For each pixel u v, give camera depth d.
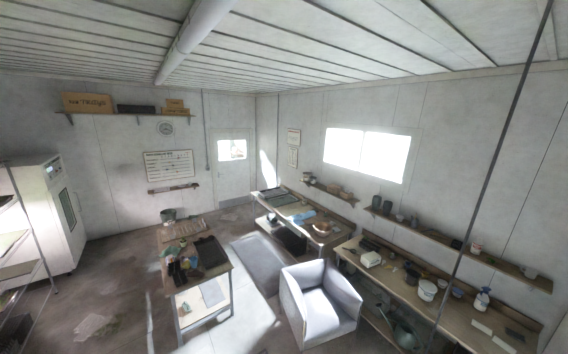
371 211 2.600
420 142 2.197
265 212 5.257
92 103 3.193
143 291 2.848
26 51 1.832
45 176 2.664
